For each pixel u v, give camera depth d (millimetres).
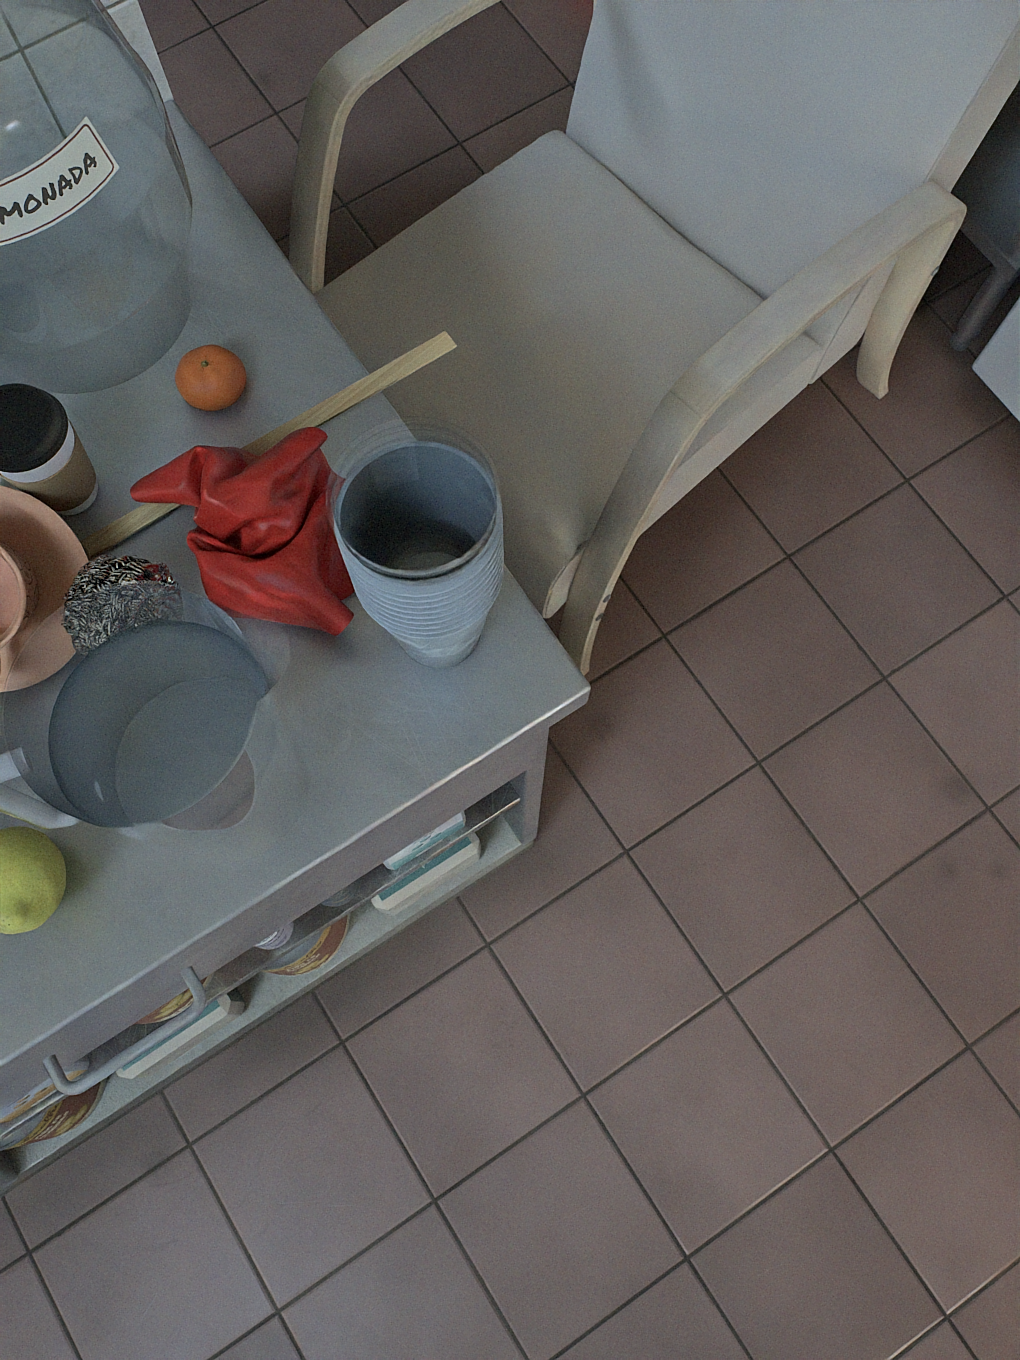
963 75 1230
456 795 910
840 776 1707
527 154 1626
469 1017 1606
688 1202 1533
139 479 862
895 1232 1520
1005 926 1640
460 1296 1500
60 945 759
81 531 850
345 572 835
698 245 1625
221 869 774
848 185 1390
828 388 1906
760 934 1638
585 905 1652
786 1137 1556
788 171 1434
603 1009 1608
